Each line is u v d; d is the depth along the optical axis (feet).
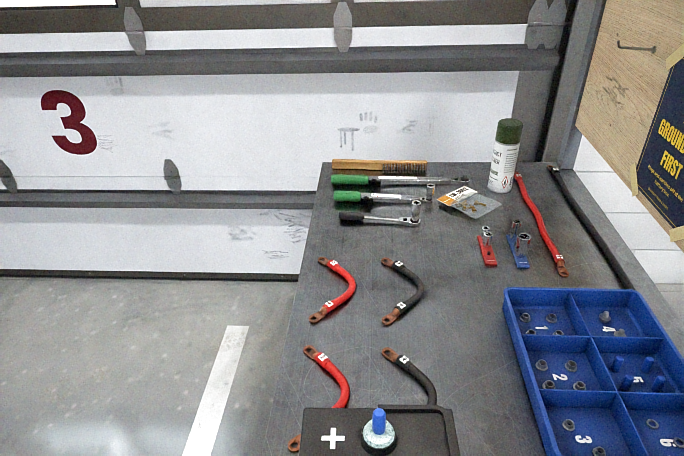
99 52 6.085
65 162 7.029
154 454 5.640
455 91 6.082
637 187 3.409
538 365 2.786
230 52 5.980
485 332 3.045
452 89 6.070
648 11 3.304
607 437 2.429
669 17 3.066
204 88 6.270
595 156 6.621
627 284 3.307
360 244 3.854
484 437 2.461
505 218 4.092
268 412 6.052
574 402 2.552
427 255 3.709
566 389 2.669
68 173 7.131
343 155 6.679
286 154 6.727
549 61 5.633
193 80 6.219
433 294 3.348
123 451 5.683
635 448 2.309
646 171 3.300
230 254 7.793
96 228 7.672
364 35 5.775
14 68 6.096
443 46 5.778
